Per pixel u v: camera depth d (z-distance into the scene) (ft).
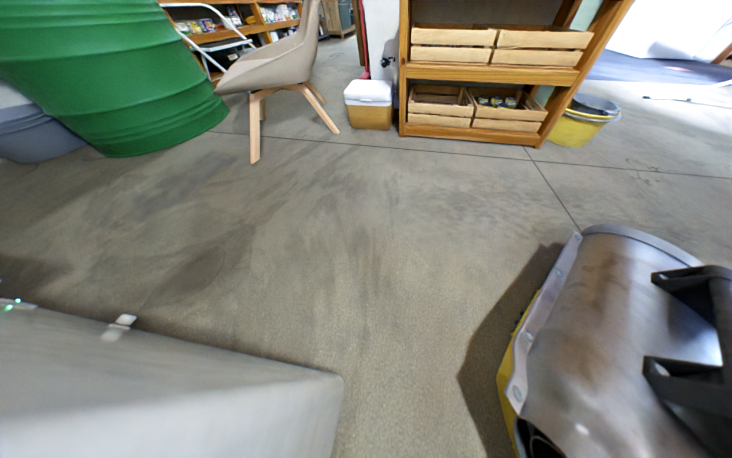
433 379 1.335
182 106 3.414
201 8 5.933
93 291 1.724
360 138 3.652
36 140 2.975
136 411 0.280
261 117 4.095
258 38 8.086
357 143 3.524
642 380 0.745
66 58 2.375
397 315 1.605
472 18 3.292
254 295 1.708
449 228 2.220
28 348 0.450
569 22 2.880
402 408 1.239
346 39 12.764
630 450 0.614
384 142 3.554
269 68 2.571
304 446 0.729
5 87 3.186
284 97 5.159
